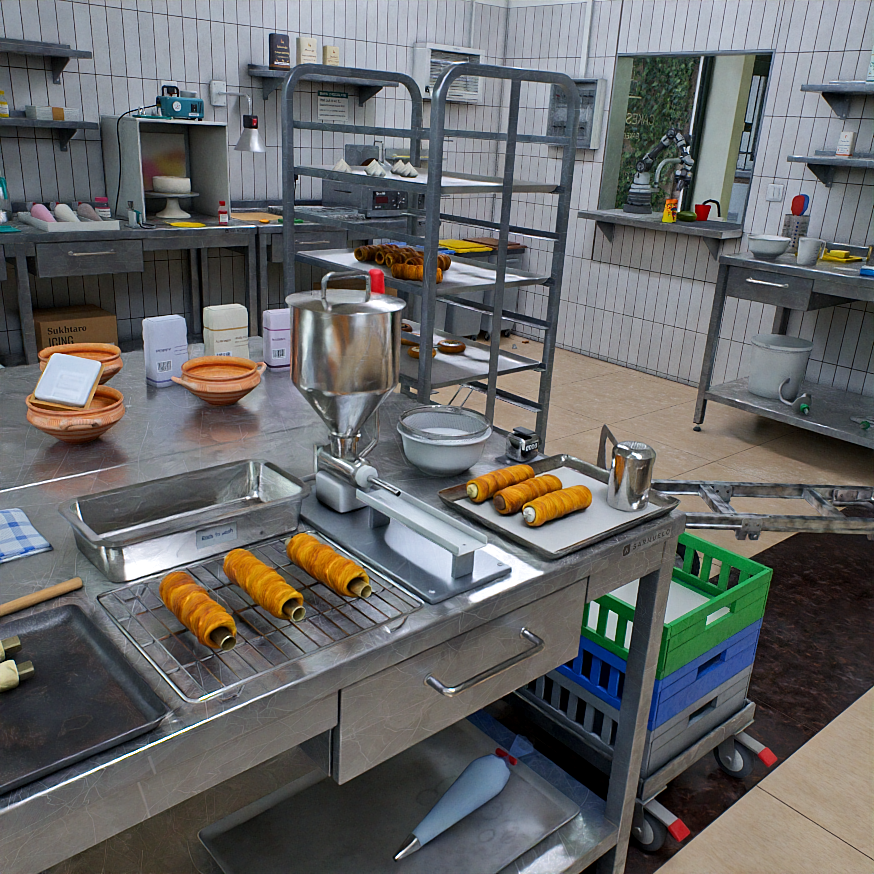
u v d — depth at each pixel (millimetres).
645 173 5312
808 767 2127
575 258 5748
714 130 8047
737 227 4948
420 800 1673
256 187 4959
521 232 2298
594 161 5487
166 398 1846
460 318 5785
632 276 5435
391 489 1258
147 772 856
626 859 1827
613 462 1409
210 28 4528
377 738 1087
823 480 3920
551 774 1765
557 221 2202
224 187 4381
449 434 1458
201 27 4495
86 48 4170
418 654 1092
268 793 1675
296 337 1228
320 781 1706
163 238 3975
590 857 1596
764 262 4015
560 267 2236
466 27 5605
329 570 1079
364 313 1184
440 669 1131
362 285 5313
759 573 1899
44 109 3929
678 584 2079
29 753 826
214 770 924
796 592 2938
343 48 5066
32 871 813
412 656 1087
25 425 1650
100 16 4170
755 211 4752
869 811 2003
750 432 4501
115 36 4239
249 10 4636
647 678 1531
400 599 1090
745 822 1945
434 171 1871
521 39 5743
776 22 4483
